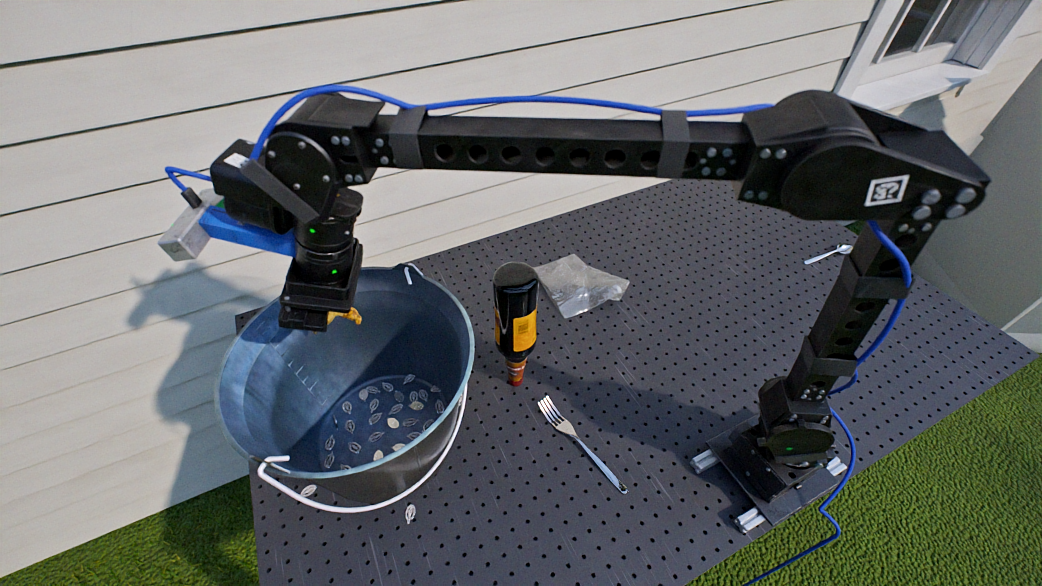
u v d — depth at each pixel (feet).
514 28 2.931
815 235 3.657
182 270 3.008
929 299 3.194
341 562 2.105
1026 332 5.644
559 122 1.185
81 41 2.079
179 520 4.569
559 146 1.150
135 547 4.406
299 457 2.182
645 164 1.212
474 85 3.070
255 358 2.067
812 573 4.254
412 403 2.620
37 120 2.195
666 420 2.580
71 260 2.692
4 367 2.909
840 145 0.968
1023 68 6.631
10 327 2.789
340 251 1.533
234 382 1.925
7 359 2.889
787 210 1.100
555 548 2.143
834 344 1.551
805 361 1.709
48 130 2.234
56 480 3.715
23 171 2.309
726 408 2.630
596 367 2.818
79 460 3.699
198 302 3.219
